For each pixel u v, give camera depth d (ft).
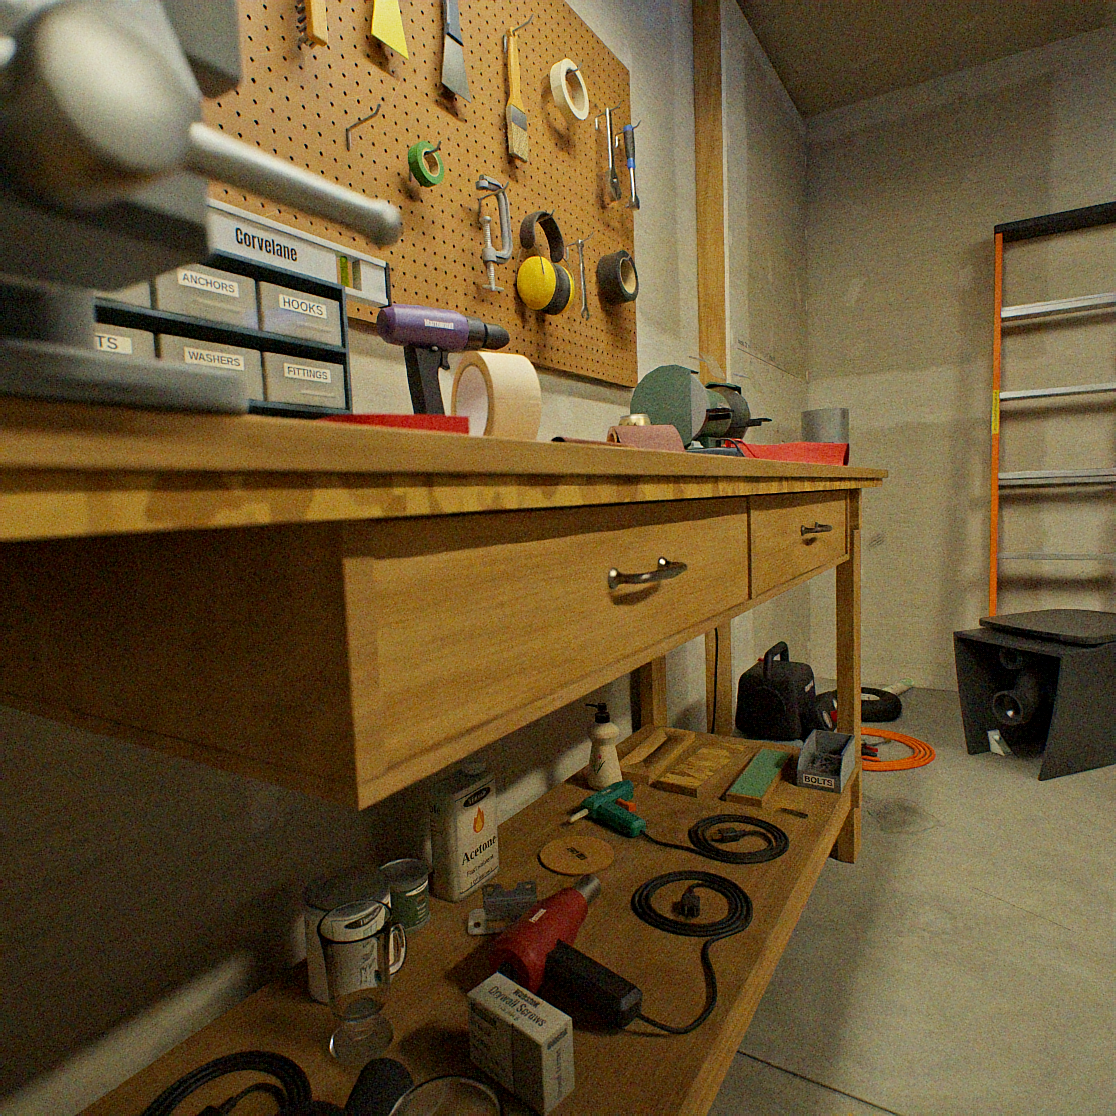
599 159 5.450
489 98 4.290
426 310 3.264
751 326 7.914
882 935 4.479
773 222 8.591
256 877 3.117
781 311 8.954
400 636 1.222
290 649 1.183
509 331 4.498
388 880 3.003
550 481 1.413
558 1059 2.313
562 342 5.036
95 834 2.558
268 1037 2.673
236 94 2.907
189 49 0.667
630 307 5.935
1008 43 8.410
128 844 2.656
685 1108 2.331
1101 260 8.374
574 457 1.421
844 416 5.052
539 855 3.953
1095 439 8.564
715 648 7.185
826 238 9.943
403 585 1.226
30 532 0.660
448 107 3.979
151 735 1.450
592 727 4.798
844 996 3.958
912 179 9.321
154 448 0.719
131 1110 2.370
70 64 0.405
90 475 0.702
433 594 1.291
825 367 10.112
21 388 0.609
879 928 4.551
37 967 2.410
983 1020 3.743
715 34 7.091
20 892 2.365
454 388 2.036
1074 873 5.096
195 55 0.673
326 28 3.088
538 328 4.775
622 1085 2.395
